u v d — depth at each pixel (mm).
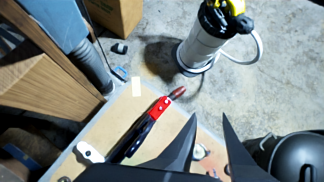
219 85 1551
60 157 463
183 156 142
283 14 1823
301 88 1639
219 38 1017
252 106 1539
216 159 506
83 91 424
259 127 1502
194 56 1322
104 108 506
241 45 1671
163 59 1551
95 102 555
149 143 496
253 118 1515
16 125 981
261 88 1590
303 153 872
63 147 1301
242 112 1517
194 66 1473
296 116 1565
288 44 1740
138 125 469
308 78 1673
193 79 1538
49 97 314
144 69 1510
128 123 503
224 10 969
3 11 160
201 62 1379
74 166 462
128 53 1529
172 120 518
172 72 1532
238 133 1470
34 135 1009
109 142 486
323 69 1712
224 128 145
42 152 993
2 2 156
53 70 274
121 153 448
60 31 253
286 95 1603
